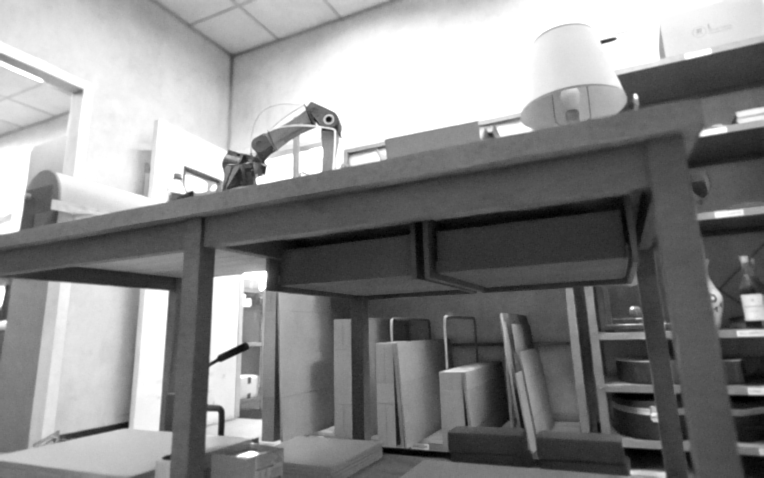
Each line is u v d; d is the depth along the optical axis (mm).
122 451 1433
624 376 2149
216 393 3387
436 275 1167
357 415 1673
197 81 3851
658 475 1923
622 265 1110
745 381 1980
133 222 1157
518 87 3061
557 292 2726
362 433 1652
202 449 1020
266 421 2307
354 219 930
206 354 1061
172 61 3641
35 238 1322
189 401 1009
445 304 2997
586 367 2560
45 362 2621
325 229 955
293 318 2476
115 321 2971
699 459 622
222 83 4115
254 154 3930
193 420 1008
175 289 2169
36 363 2685
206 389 1049
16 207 5328
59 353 2645
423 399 2331
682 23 2328
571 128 750
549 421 2369
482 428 1335
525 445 1265
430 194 871
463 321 2927
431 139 1442
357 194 938
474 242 1128
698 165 2534
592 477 1041
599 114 1529
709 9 2282
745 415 1930
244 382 3872
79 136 2900
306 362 2509
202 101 3875
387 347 2217
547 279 1379
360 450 1358
